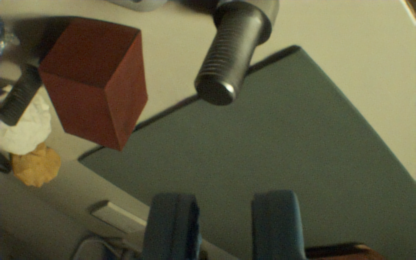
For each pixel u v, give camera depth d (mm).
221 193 399
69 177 538
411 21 171
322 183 319
